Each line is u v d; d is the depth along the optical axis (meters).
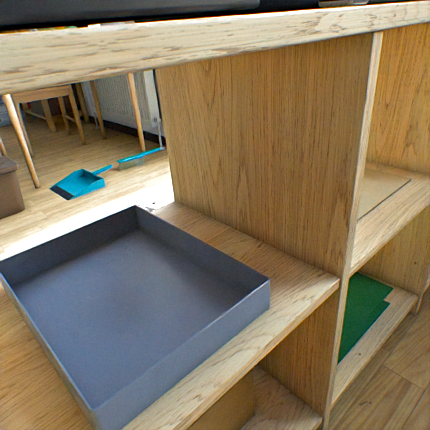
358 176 0.445
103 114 3.034
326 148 0.456
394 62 0.778
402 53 0.760
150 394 0.362
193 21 0.209
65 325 0.475
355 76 0.394
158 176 1.999
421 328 0.937
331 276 0.527
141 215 0.668
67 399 0.383
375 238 0.604
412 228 0.891
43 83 0.165
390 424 0.729
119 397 0.332
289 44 0.273
